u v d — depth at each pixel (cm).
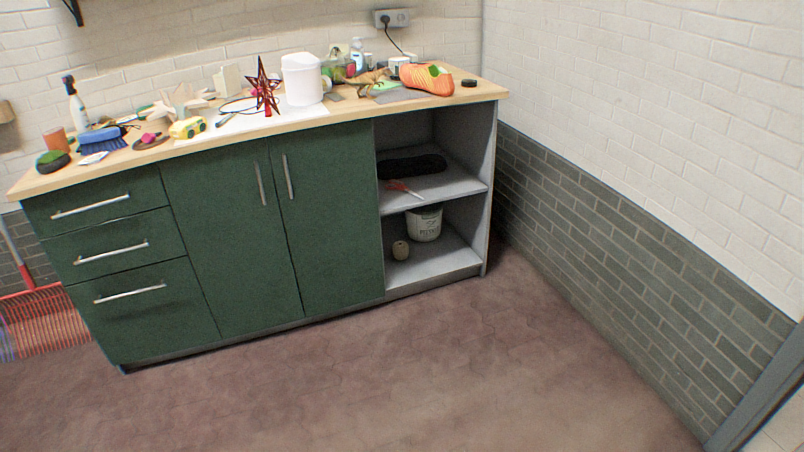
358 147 141.9
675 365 129.3
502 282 198.5
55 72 133.4
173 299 143.6
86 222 116.7
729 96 90.9
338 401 147.2
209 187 128.9
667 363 133.0
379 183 180.7
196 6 145.3
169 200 127.0
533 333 171.0
